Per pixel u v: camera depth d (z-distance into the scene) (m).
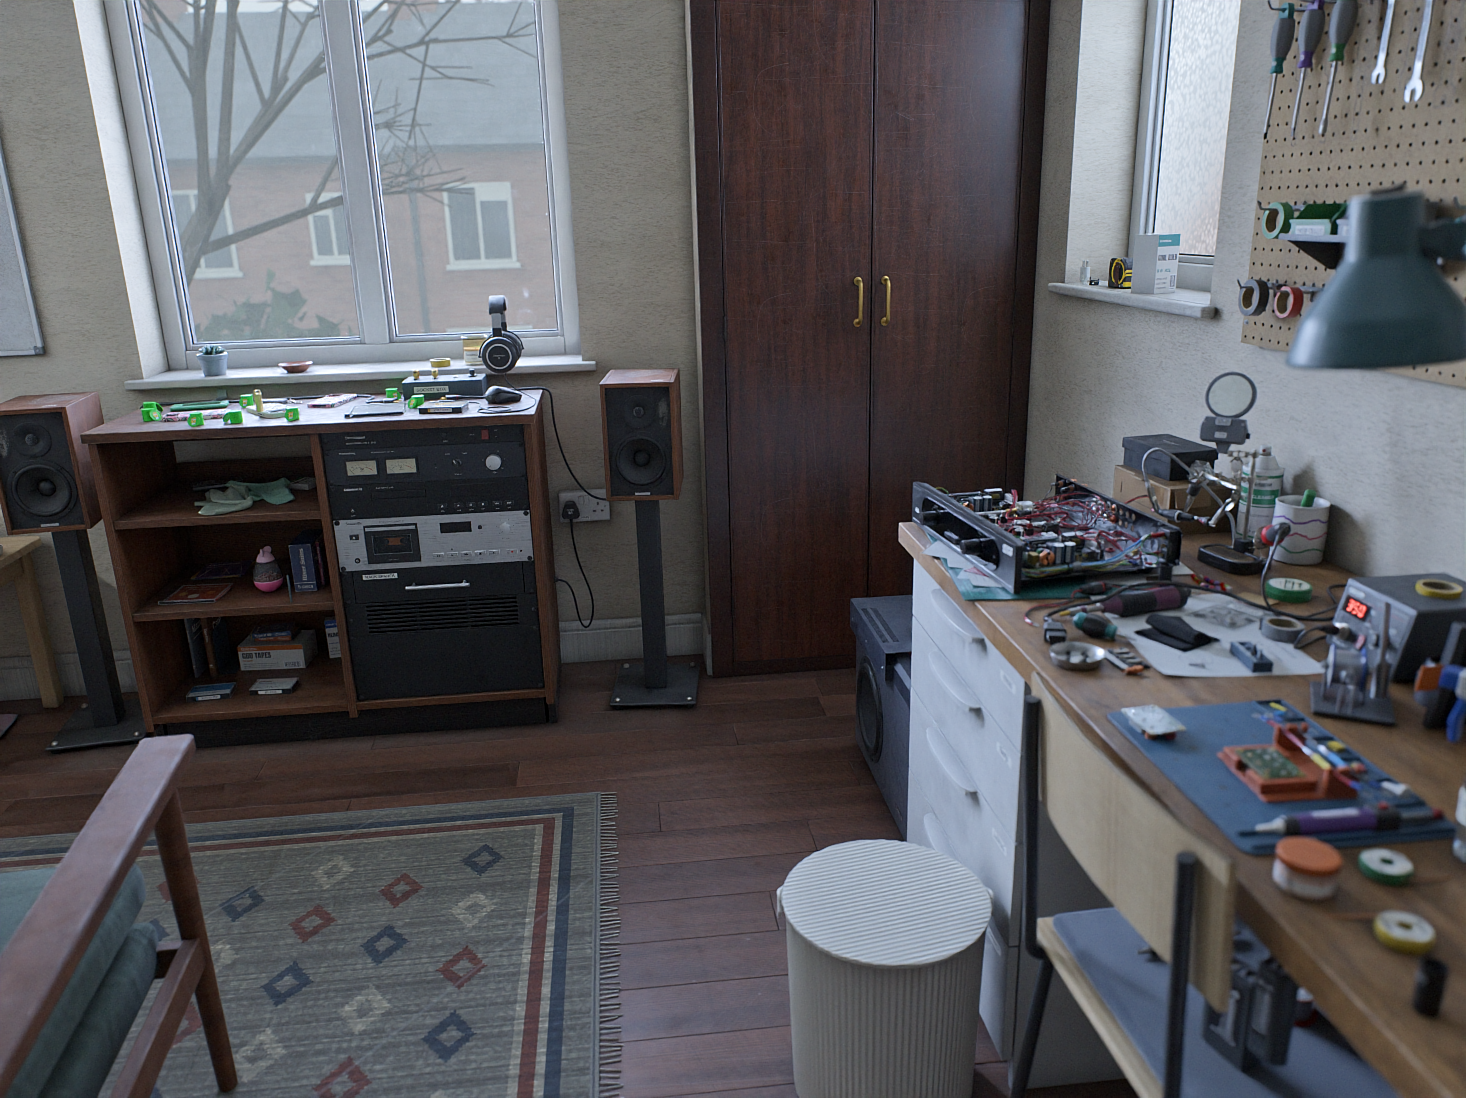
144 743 1.568
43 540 3.104
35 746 2.921
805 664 3.246
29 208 2.851
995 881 1.660
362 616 2.790
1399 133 1.562
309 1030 1.858
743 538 3.108
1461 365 1.473
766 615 3.185
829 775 2.656
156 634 2.851
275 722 2.886
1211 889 0.933
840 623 3.218
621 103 2.930
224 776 2.734
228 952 2.064
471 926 2.119
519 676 2.884
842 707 3.015
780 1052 1.787
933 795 1.980
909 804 2.159
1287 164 1.821
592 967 1.995
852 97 2.791
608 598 3.338
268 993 1.951
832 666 3.258
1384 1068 0.792
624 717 2.993
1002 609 1.628
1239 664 1.413
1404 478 1.624
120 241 2.910
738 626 3.186
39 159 2.820
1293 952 0.895
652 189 3.003
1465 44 1.434
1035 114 2.852
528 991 1.937
